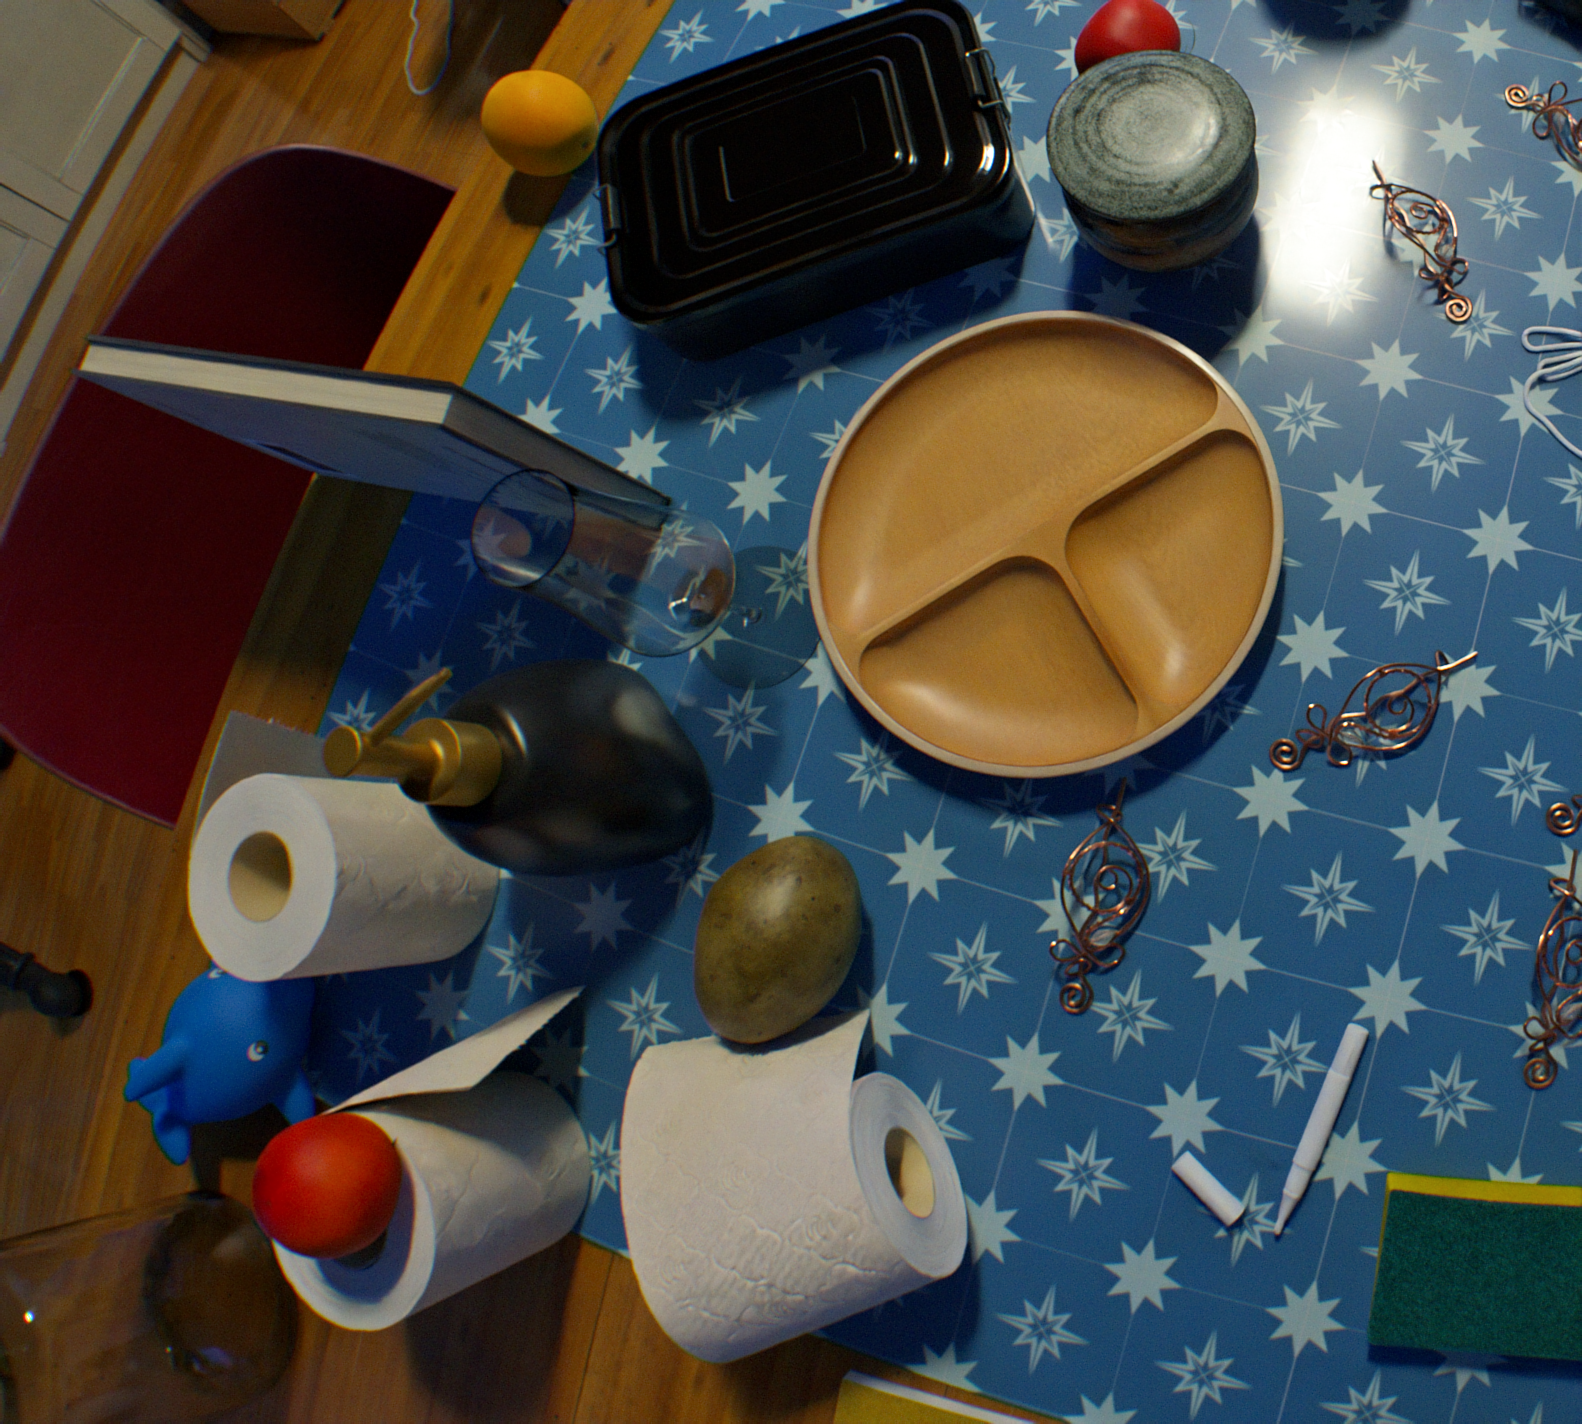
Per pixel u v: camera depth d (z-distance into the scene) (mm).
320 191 611
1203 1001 486
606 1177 439
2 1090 976
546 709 418
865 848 498
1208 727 526
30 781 1111
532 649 515
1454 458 575
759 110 554
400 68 1495
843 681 522
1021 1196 454
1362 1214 460
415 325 569
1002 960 486
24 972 979
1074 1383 428
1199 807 514
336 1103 434
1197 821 512
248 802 379
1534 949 501
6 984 966
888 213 538
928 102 559
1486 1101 479
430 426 377
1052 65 638
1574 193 628
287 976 365
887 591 527
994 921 492
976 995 481
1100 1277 445
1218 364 584
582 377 562
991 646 524
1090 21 582
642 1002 467
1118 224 532
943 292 589
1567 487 573
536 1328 413
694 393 563
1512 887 510
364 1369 395
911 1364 425
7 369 1251
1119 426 562
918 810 505
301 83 1482
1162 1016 483
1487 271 609
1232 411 548
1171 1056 478
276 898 390
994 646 524
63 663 507
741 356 571
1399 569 555
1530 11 668
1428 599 551
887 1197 387
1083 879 500
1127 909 487
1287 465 569
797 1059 428
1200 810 513
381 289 687
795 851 449
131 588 557
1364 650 541
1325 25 657
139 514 559
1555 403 587
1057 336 565
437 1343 404
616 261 523
